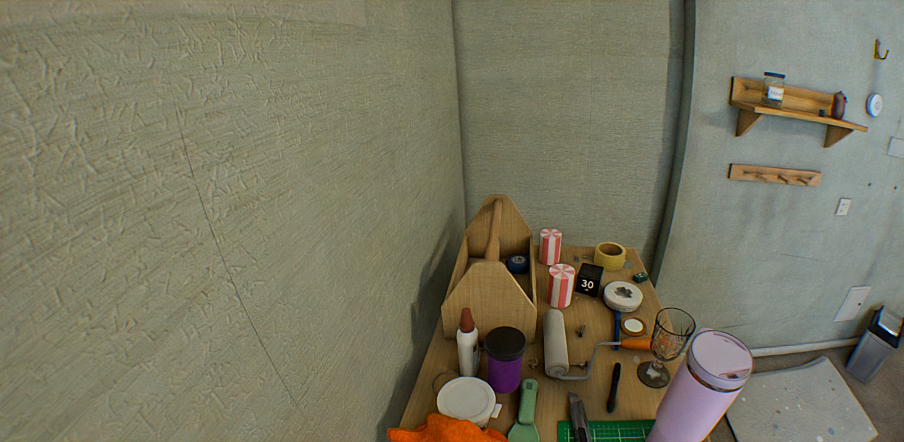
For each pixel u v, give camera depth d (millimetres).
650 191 1251
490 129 1302
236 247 293
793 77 811
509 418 591
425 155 886
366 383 570
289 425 354
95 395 142
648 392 589
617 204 1310
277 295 352
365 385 566
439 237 1056
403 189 738
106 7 138
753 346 1327
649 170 1216
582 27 1053
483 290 720
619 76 1096
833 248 1001
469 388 588
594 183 1297
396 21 643
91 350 146
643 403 568
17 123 98
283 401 349
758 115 821
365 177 561
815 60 749
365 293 571
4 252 94
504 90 1223
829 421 838
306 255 407
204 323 251
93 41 136
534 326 739
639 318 781
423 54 829
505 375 607
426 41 848
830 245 1002
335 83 450
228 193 281
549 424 567
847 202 895
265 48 307
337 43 442
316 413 413
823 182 916
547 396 627
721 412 340
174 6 193
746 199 1058
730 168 1024
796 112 767
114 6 144
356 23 488
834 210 939
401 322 746
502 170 1365
